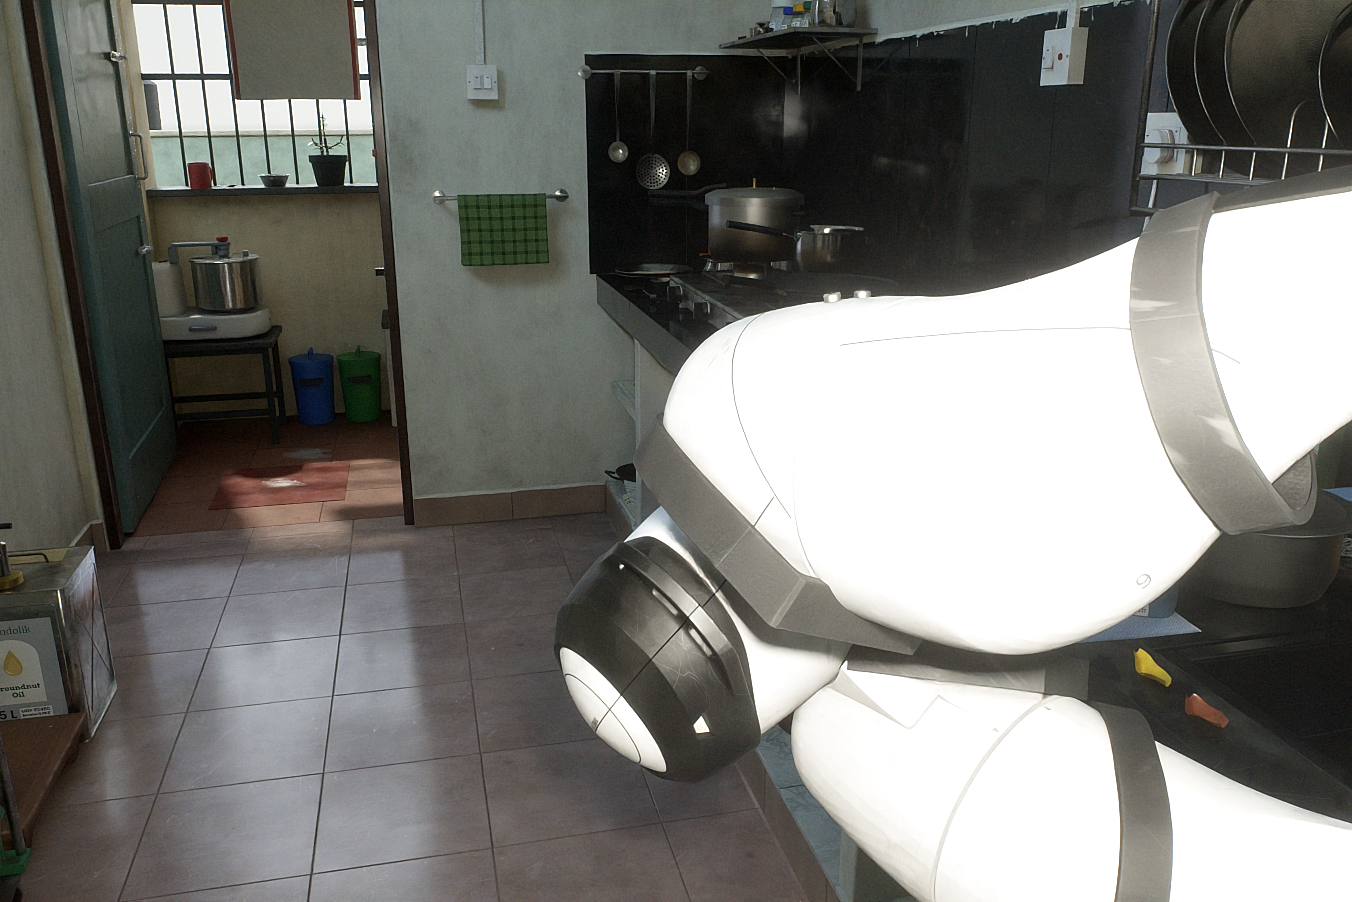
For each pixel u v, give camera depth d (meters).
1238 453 0.262
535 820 1.981
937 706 0.447
